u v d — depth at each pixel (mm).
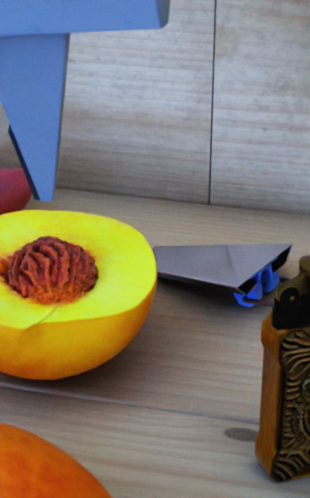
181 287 466
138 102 528
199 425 383
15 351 376
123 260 410
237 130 522
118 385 403
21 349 376
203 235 509
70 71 529
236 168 530
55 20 257
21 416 386
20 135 325
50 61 298
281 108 513
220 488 354
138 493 351
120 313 384
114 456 368
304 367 341
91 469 362
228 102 518
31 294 387
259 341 430
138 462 365
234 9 500
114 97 529
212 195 539
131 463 364
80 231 423
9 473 288
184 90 520
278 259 468
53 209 531
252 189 533
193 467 363
